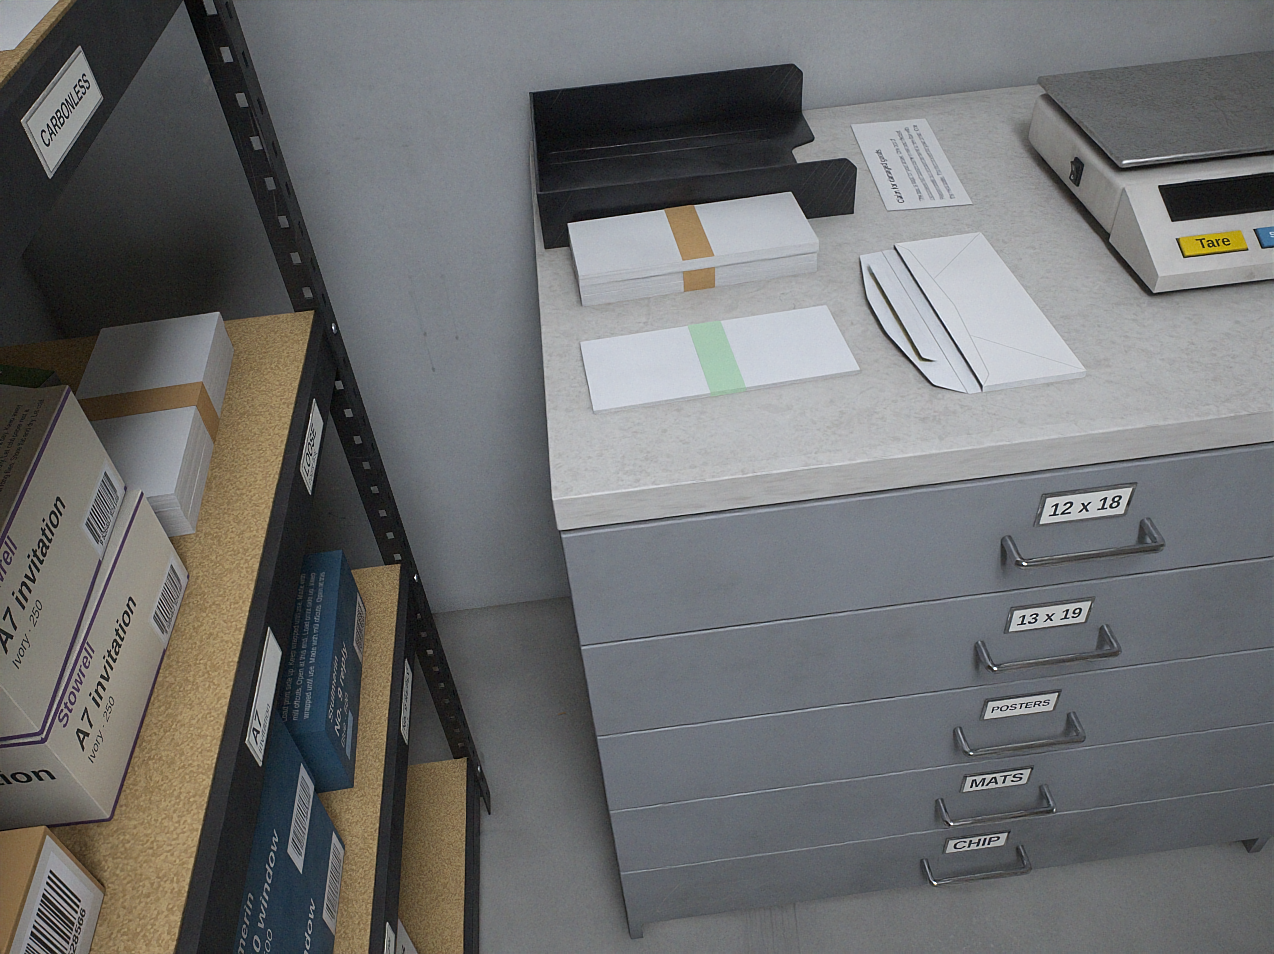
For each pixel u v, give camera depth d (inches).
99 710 24.09
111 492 26.37
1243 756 49.21
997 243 41.93
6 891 19.91
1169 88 43.23
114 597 25.32
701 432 34.64
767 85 50.56
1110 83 43.95
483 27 48.11
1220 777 50.40
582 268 39.97
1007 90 52.24
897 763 46.12
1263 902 56.79
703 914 54.47
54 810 23.62
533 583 74.75
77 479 24.72
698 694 40.82
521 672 71.38
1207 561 38.60
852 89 52.12
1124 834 53.51
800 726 43.20
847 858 51.90
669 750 43.34
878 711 43.07
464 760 61.21
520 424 64.55
